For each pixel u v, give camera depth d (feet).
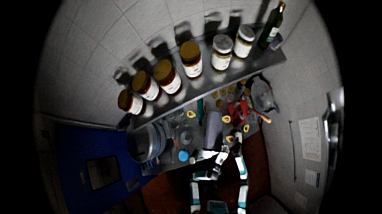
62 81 0.439
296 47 1.128
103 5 0.333
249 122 3.148
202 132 3.509
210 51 1.326
